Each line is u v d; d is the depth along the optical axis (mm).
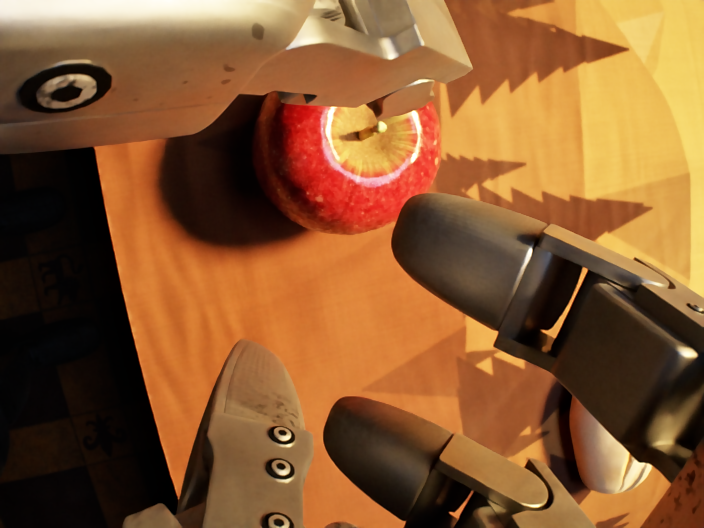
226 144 270
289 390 88
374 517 315
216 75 54
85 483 955
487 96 313
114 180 254
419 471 127
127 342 963
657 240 367
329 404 299
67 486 945
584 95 336
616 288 97
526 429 343
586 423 326
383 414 138
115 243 257
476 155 314
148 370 267
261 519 58
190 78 52
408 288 308
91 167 916
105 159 252
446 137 307
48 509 935
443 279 115
